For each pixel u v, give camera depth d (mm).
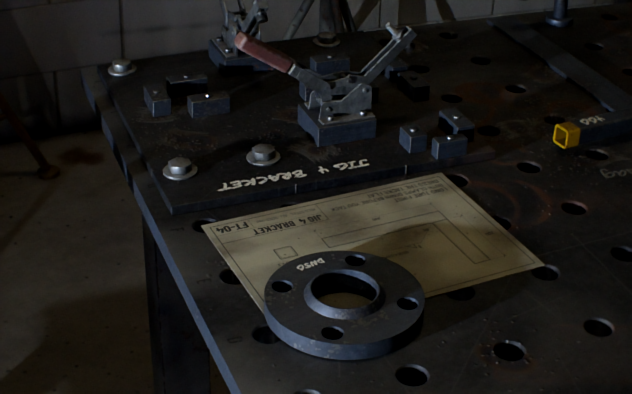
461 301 1074
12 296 2516
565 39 1667
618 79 1545
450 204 1231
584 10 1782
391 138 1341
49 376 2275
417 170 1292
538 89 1505
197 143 1318
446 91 1490
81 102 3191
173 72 1494
